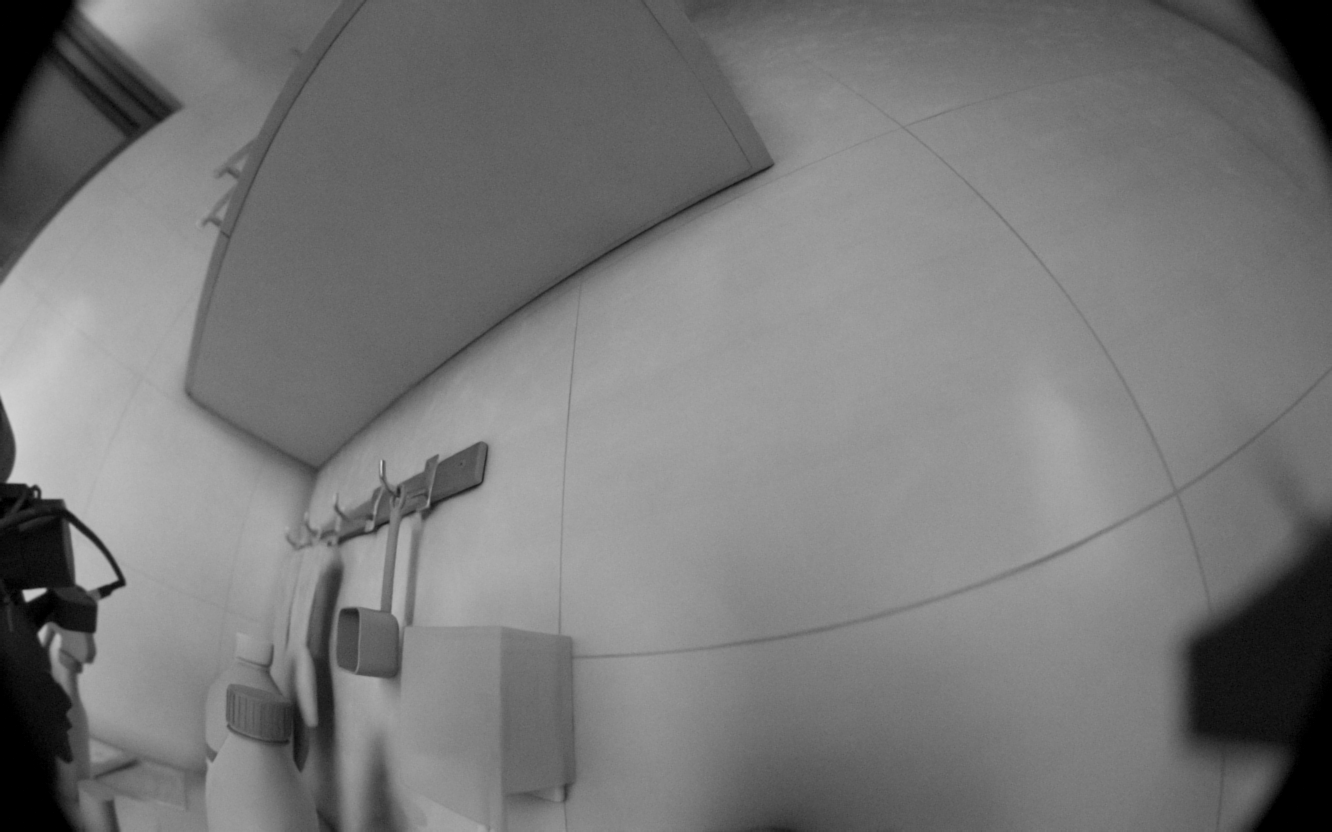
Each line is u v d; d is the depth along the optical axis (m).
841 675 0.140
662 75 0.245
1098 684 0.081
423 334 0.436
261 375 0.451
